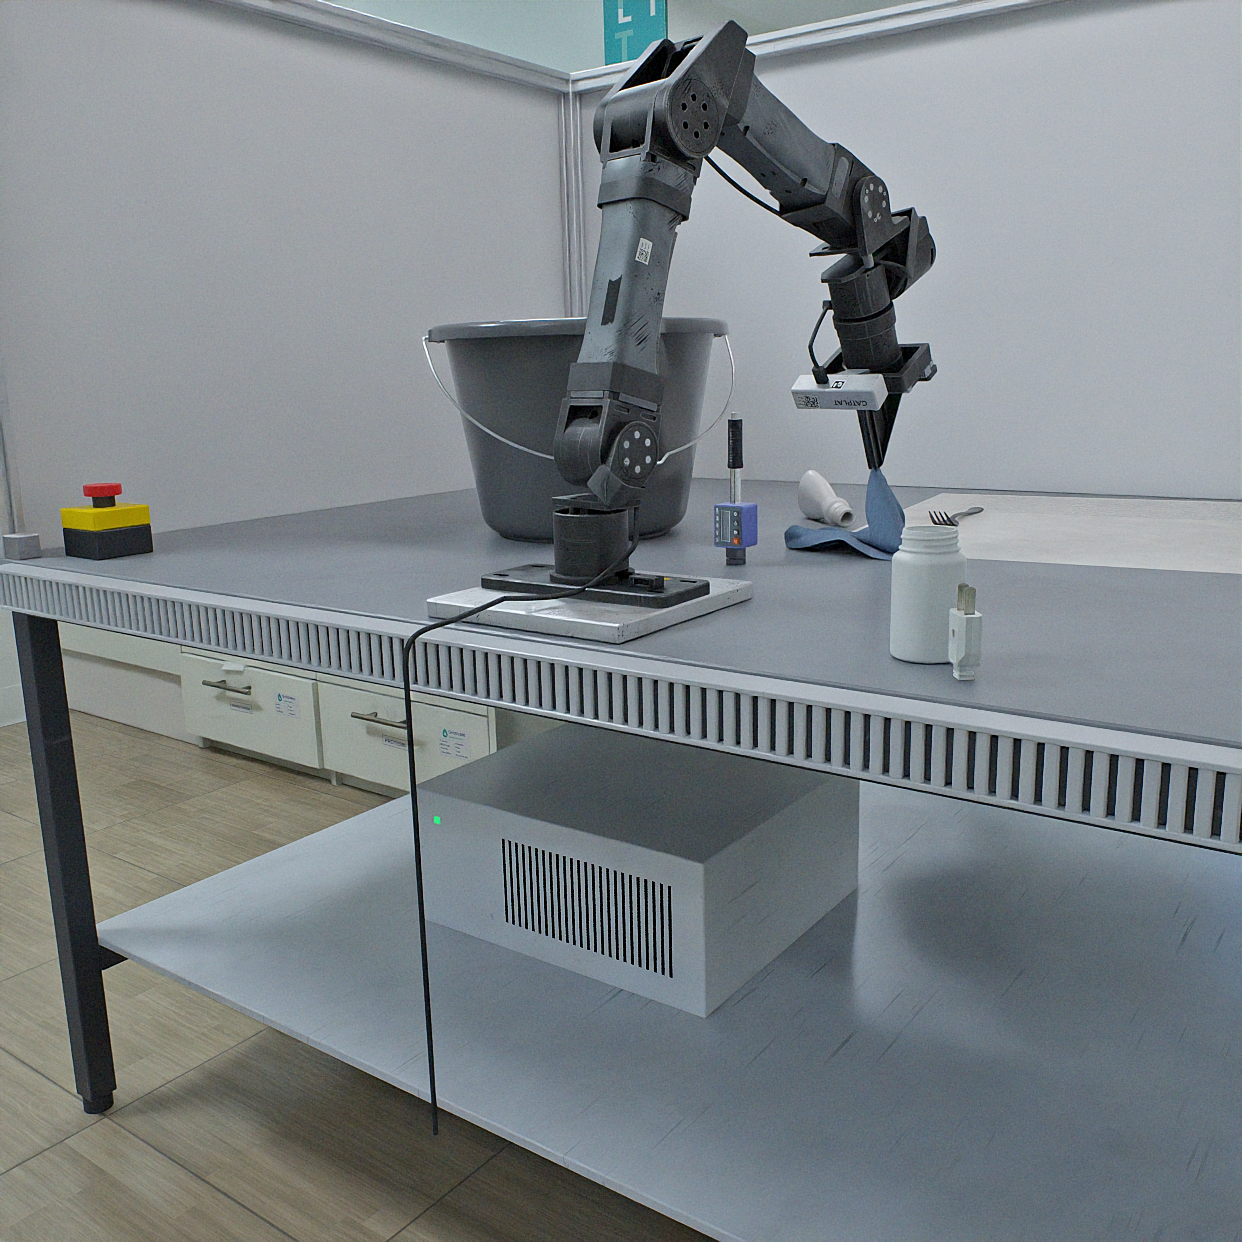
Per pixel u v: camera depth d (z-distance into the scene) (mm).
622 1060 1156
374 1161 1365
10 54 1293
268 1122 1441
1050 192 1622
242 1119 1448
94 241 1392
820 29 1741
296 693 2574
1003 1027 1196
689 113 909
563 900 1314
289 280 1622
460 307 1895
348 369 1722
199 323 1516
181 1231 1261
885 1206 948
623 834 1267
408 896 1528
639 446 928
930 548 753
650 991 1262
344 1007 1265
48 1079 1541
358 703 2471
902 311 1775
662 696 770
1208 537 1252
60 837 1386
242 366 1575
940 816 1749
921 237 1167
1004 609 924
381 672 933
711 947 1220
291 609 1008
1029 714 659
